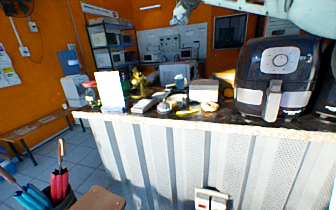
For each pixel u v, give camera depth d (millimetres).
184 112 736
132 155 930
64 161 1946
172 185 941
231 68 1795
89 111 865
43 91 2286
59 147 936
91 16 3048
